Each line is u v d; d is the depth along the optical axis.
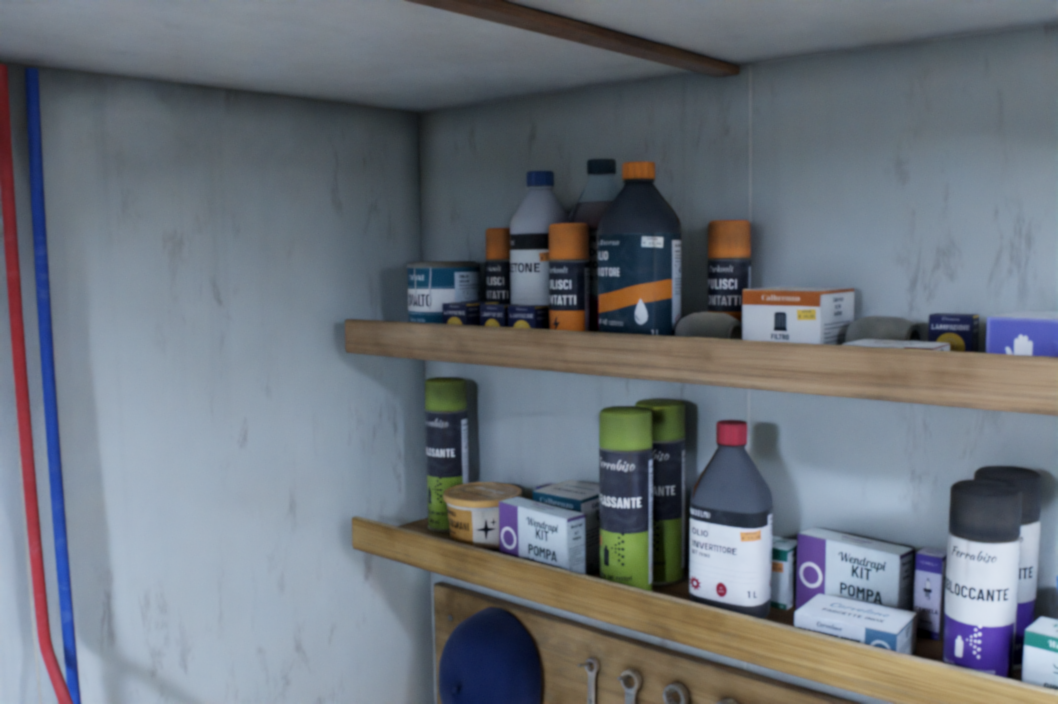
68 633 1.145
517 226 1.328
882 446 1.136
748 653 1.048
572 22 0.961
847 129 1.131
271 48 1.076
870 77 1.108
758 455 1.244
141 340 1.251
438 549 1.356
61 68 1.151
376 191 1.534
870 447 1.146
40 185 1.104
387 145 1.546
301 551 1.462
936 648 1.038
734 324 1.111
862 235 1.131
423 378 1.633
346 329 1.447
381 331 1.395
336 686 1.526
